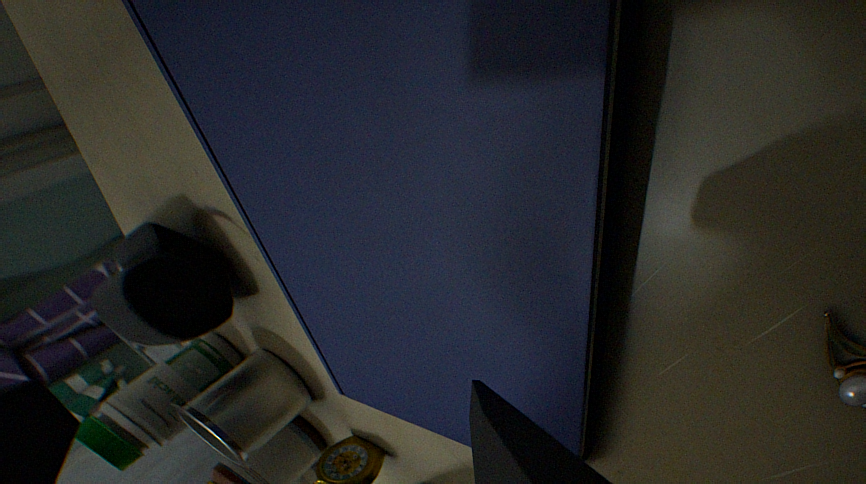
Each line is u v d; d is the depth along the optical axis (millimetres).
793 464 128
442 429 194
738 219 86
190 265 193
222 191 167
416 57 78
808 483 130
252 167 124
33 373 1120
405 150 95
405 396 188
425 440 252
